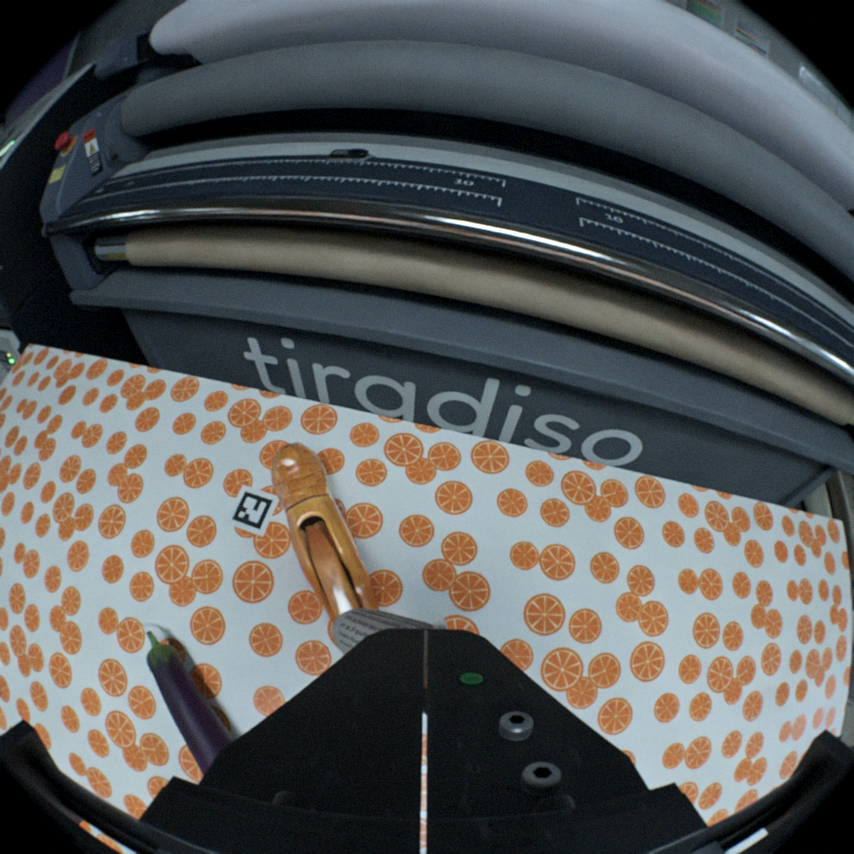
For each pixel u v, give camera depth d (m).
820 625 0.323
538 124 0.484
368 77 0.447
